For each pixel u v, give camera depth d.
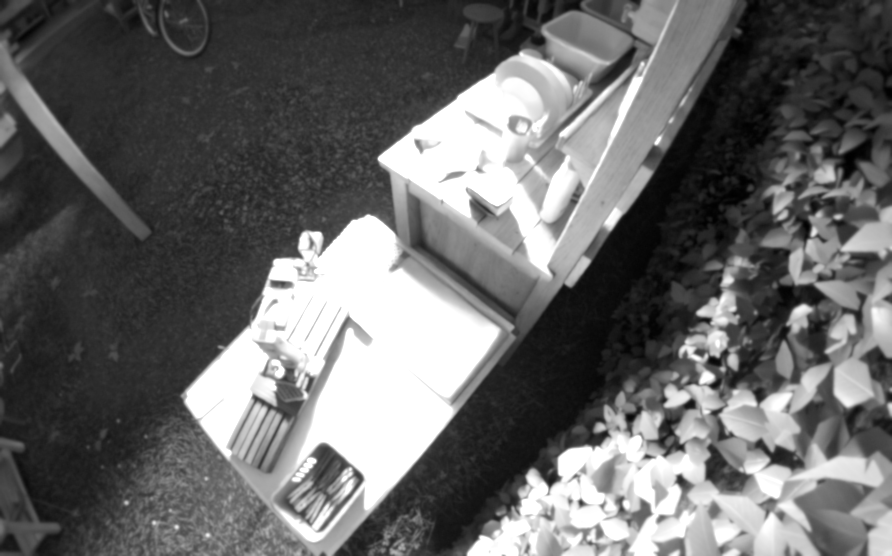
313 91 2.397
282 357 0.735
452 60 2.640
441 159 1.020
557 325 1.737
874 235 0.166
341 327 0.936
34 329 1.533
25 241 1.793
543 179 1.010
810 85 0.481
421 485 1.406
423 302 0.976
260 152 2.142
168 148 2.153
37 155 2.169
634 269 1.895
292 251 1.842
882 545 0.082
